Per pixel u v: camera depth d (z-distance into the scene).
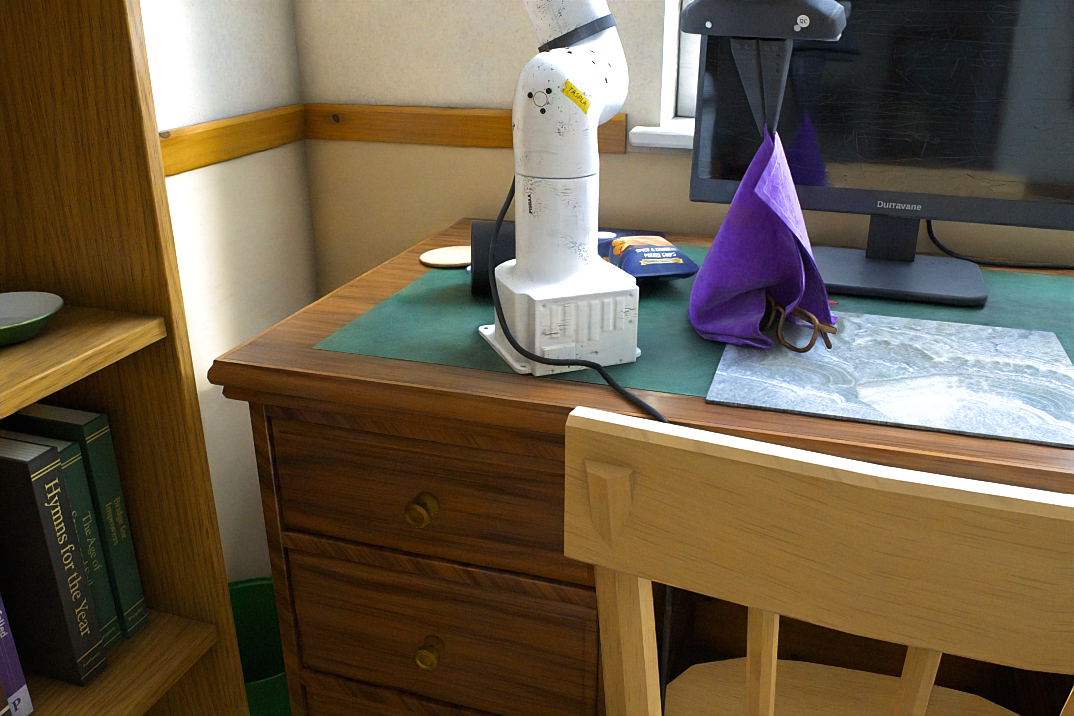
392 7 1.393
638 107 1.333
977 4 0.979
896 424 0.748
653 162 1.354
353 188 1.525
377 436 0.910
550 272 0.862
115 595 0.936
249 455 1.475
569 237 0.851
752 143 1.100
